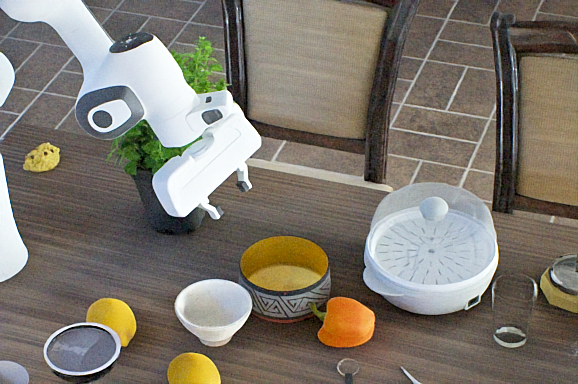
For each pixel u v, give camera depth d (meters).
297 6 3.091
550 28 2.836
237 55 3.171
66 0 2.216
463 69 4.464
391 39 3.039
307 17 3.090
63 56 4.606
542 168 2.943
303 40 3.114
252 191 2.711
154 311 2.450
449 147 4.135
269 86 3.188
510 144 2.930
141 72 2.209
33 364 2.356
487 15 4.721
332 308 2.334
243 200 2.690
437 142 4.157
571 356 2.328
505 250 2.548
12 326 2.432
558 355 2.331
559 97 2.868
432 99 4.336
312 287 2.363
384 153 3.171
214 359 2.351
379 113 3.114
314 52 3.116
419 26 4.680
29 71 4.541
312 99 3.163
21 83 4.486
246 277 2.478
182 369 2.239
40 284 2.517
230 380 2.311
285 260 2.502
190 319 2.378
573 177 2.931
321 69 3.127
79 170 2.784
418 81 4.418
